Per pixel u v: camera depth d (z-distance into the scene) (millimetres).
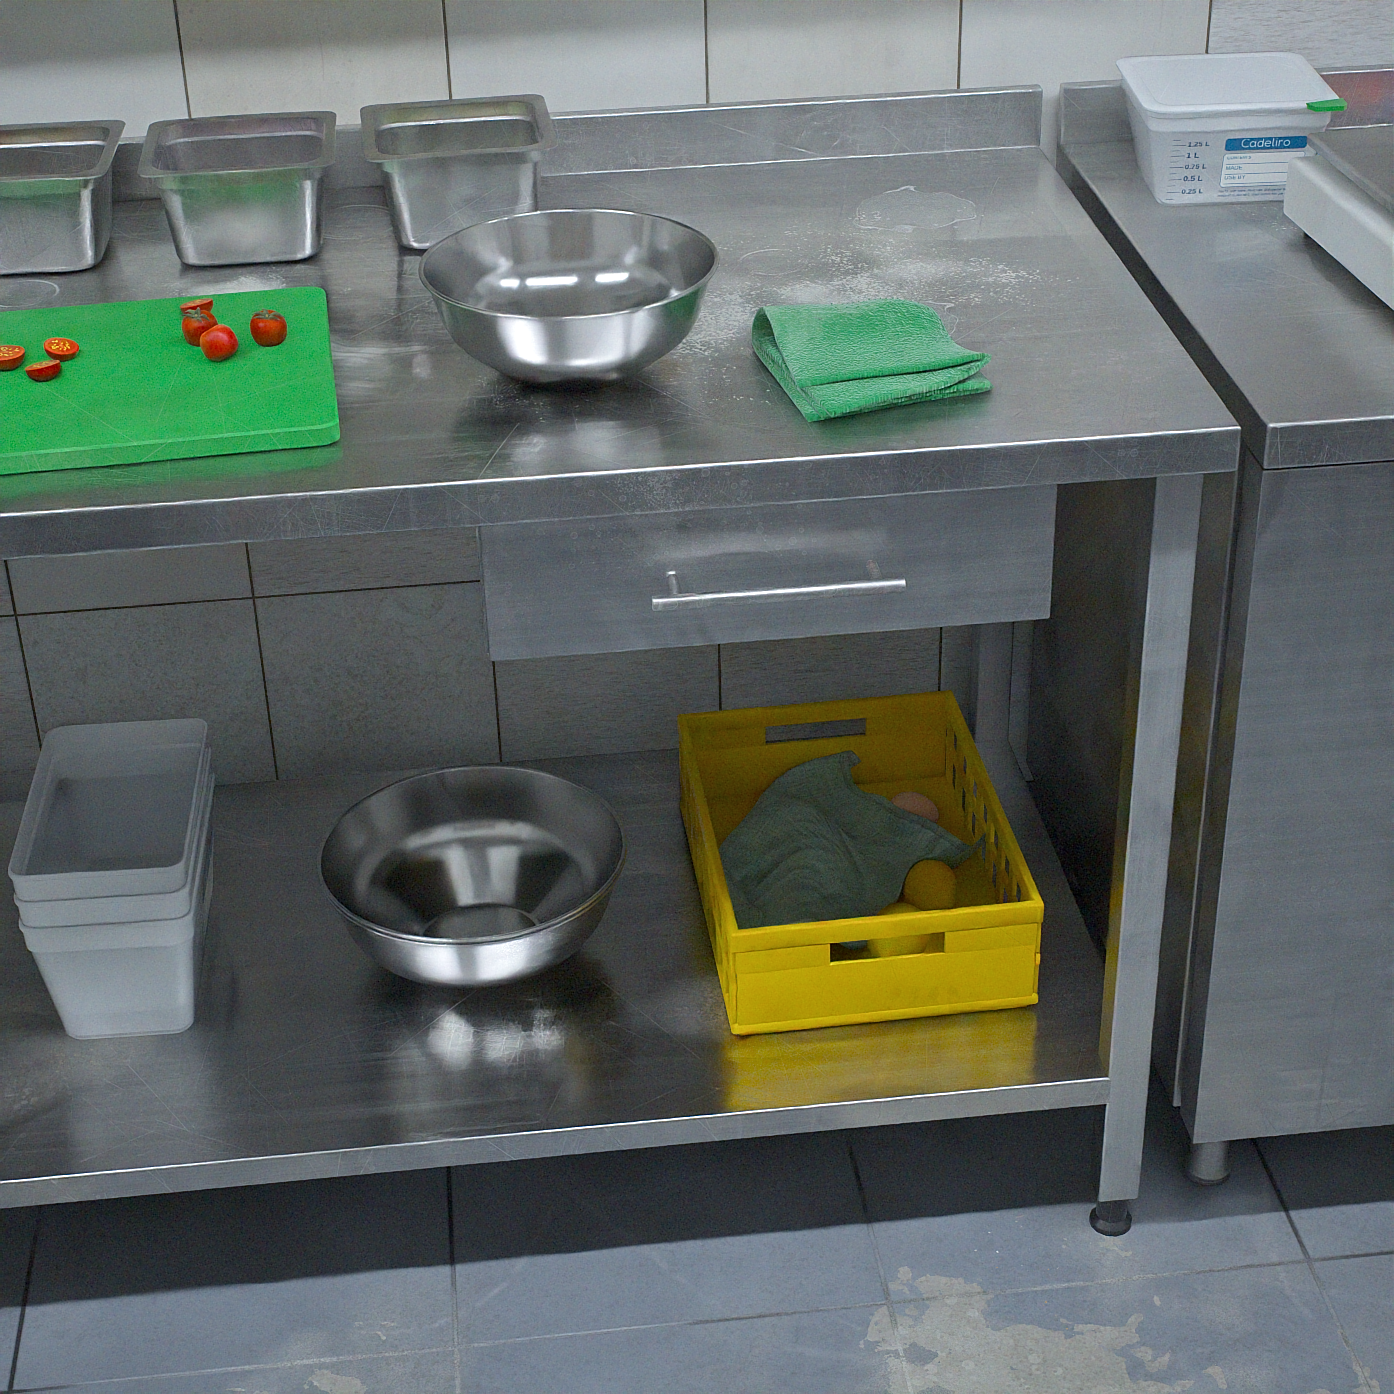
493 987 2450
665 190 2428
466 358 2084
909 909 2422
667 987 2444
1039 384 2012
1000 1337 2304
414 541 2697
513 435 1951
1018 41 2488
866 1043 2362
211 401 1976
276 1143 2259
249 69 2414
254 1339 2323
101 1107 2308
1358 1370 2260
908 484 1927
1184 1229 2421
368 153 2240
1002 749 2804
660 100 2477
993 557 1992
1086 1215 2441
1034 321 2125
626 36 2440
